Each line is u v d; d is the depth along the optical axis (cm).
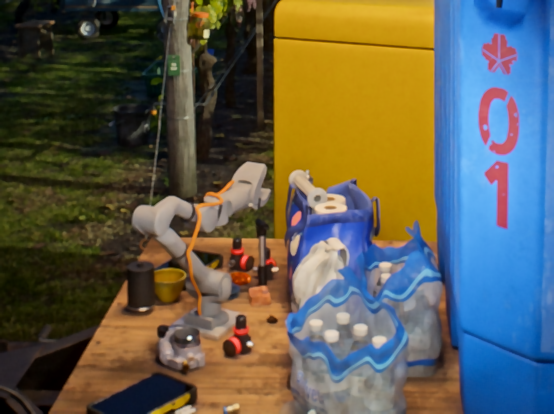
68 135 705.5
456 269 234.8
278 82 388.7
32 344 303.7
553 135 205.7
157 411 231.1
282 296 300.0
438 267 313.7
